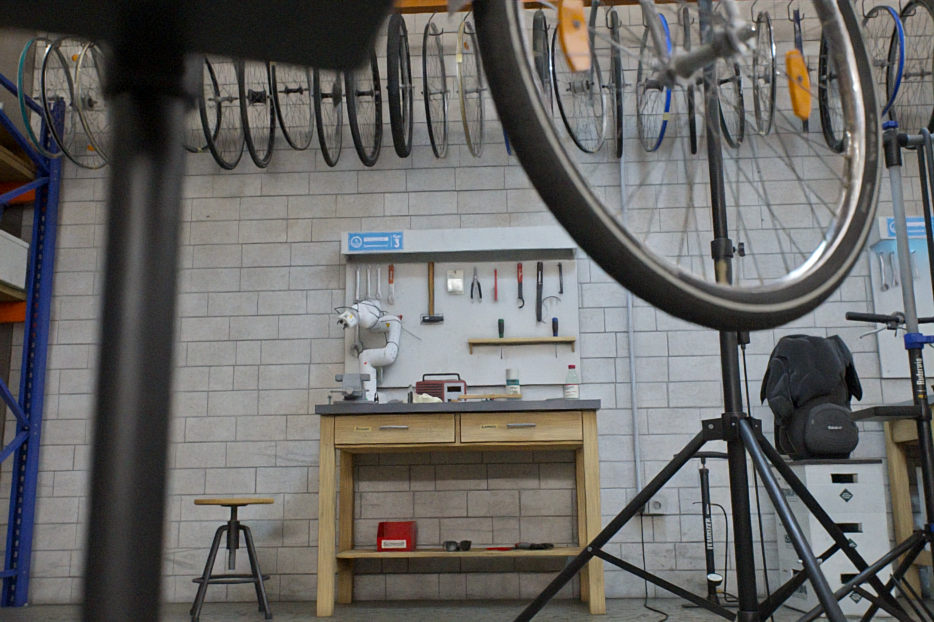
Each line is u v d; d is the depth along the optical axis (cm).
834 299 450.7
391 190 473.3
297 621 364.3
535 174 89.1
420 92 483.2
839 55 122.5
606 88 436.8
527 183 470.4
